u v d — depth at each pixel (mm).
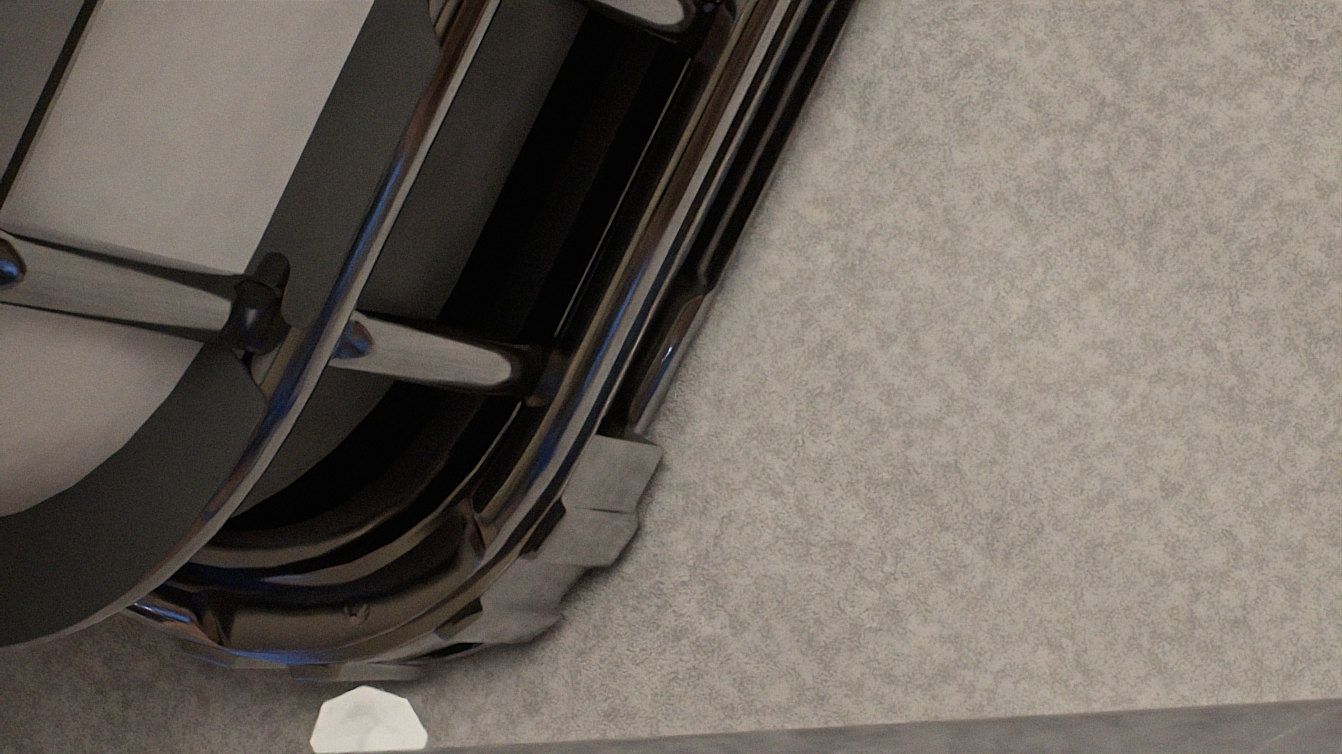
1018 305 1274
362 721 66
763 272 1310
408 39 997
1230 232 1248
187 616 1249
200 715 1381
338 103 1004
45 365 947
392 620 1232
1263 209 1244
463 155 1097
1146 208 1259
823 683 1290
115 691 1396
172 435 1015
